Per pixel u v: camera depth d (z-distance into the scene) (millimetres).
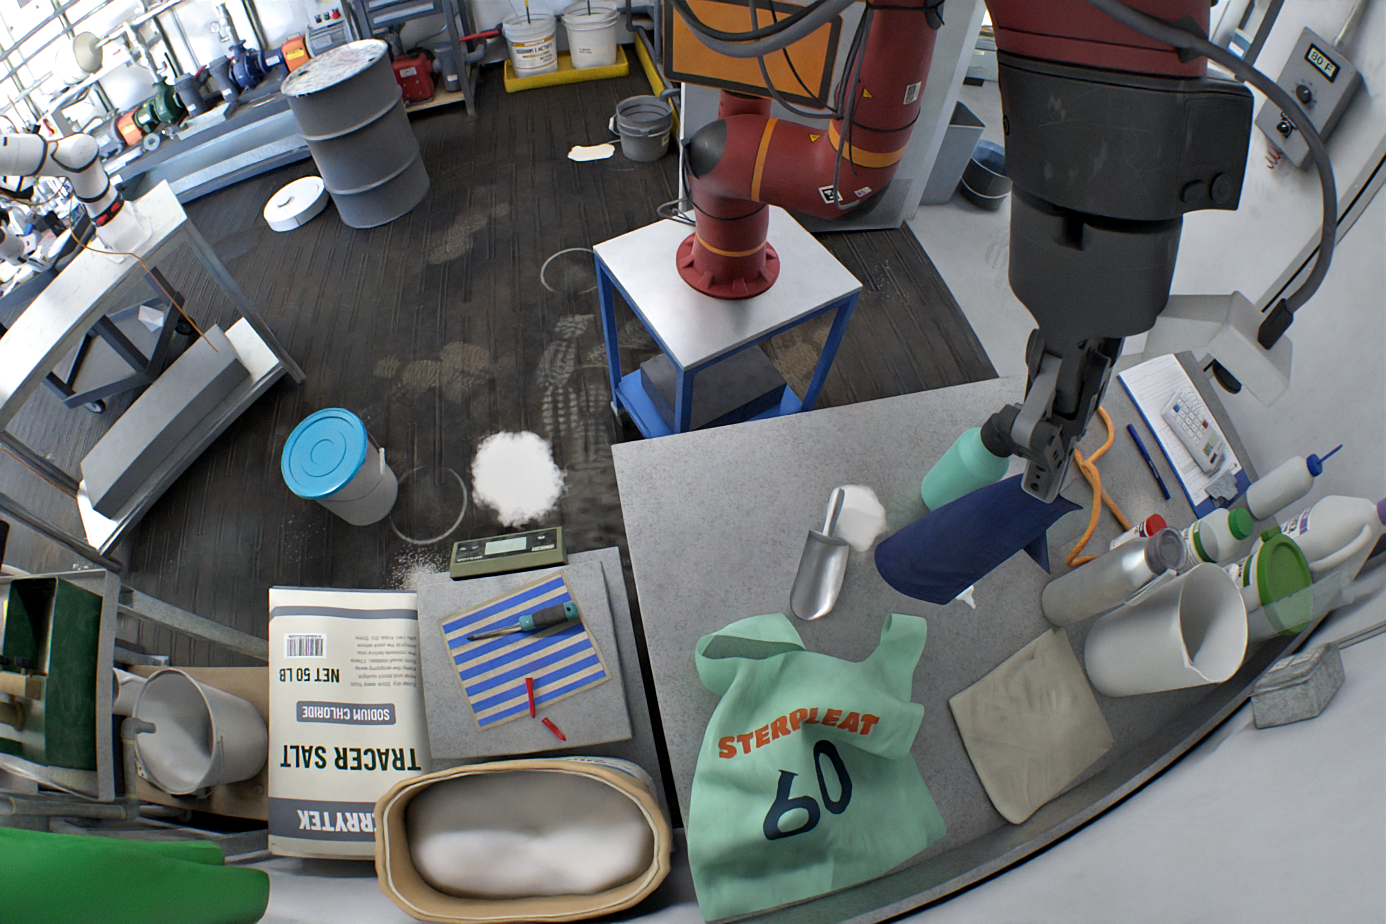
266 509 1602
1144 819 343
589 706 880
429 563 1529
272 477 1661
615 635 1020
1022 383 795
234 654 1354
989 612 620
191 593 1440
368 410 1790
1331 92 377
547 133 2604
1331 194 76
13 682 427
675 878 728
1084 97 125
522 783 724
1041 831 411
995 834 464
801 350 1894
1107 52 110
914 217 2275
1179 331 157
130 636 1339
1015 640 599
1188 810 302
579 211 2270
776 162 735
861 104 561
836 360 1873
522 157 2497
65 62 1515
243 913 399
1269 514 621
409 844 653
